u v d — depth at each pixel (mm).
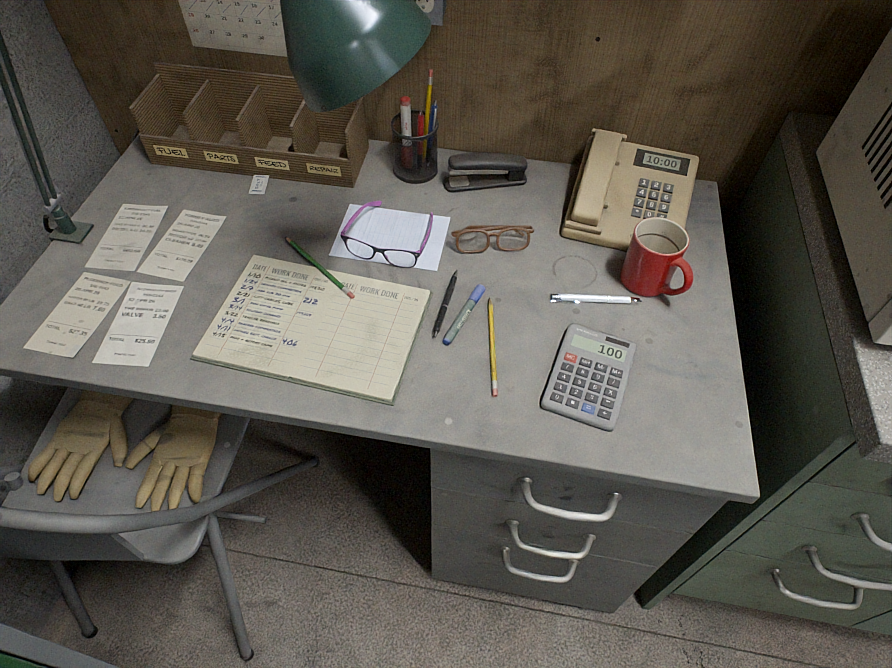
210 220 1026
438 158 1136
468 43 1001
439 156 1139
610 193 1017
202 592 1380
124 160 1119
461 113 1106
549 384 824
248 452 1587
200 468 1048
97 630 1330
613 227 993
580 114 1065
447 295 920
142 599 1369
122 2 1055
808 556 950
